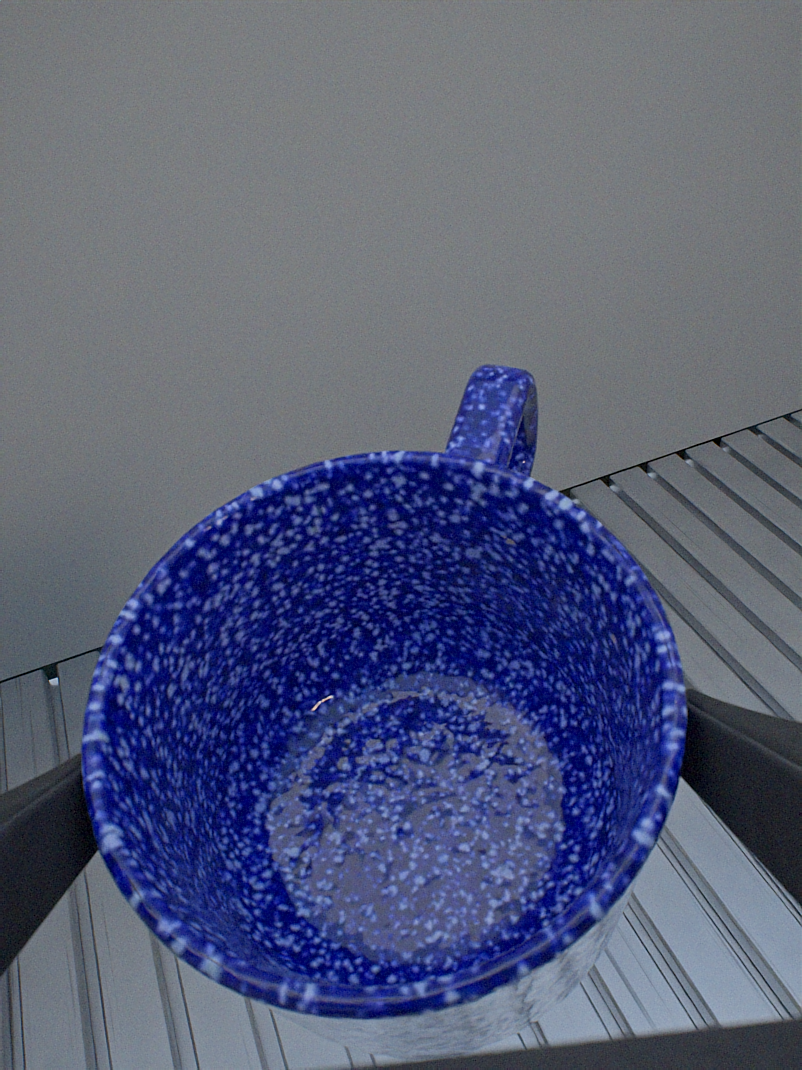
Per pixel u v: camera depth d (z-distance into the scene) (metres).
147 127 0.411
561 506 0.143
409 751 0.190
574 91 0.486
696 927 0.412
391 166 0.469
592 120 0.501
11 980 0.429
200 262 0.458
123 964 0.419
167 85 0.404
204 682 0.162
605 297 0.581
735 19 0.500
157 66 0.398
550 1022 0.385
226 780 0.177
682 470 0.684
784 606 0.565
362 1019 0.102
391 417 0.568
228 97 0.417
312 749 0.192
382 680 0.198
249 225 0.457
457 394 0.579
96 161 0.410
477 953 0.164
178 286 0.461
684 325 0.625
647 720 0.128
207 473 0.536
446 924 0.168
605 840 0.165
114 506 0.523
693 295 0.612
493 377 0.168
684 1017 0.382
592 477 0.681
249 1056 0.383
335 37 0.421
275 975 0.106
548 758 0.184
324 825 0.182
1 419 0.464
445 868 0.174
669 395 0.661
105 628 0.575
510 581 0.169
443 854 0.176
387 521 0.164
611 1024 0.393
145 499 0.529
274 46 0.412
